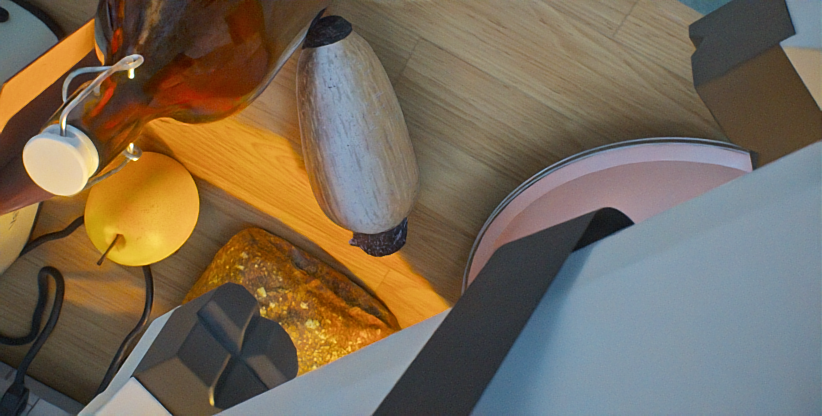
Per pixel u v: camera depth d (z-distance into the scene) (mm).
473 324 50
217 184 707
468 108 621
